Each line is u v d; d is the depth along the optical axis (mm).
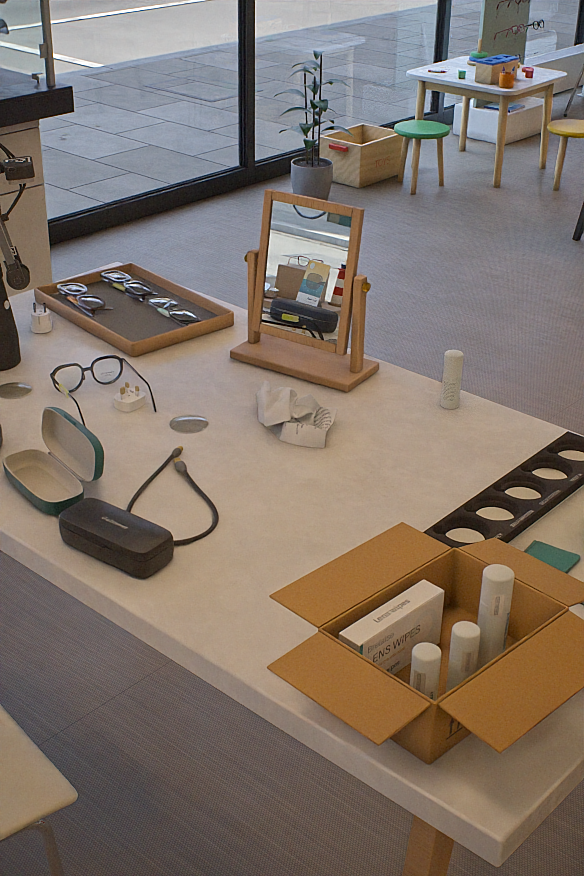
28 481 1754
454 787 1237
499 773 1255
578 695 1365
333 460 1829
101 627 2667
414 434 1906
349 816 2192
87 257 4723
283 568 1576
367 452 1852
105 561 1574
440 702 1226
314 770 2292
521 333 4139
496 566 1344
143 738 2361
